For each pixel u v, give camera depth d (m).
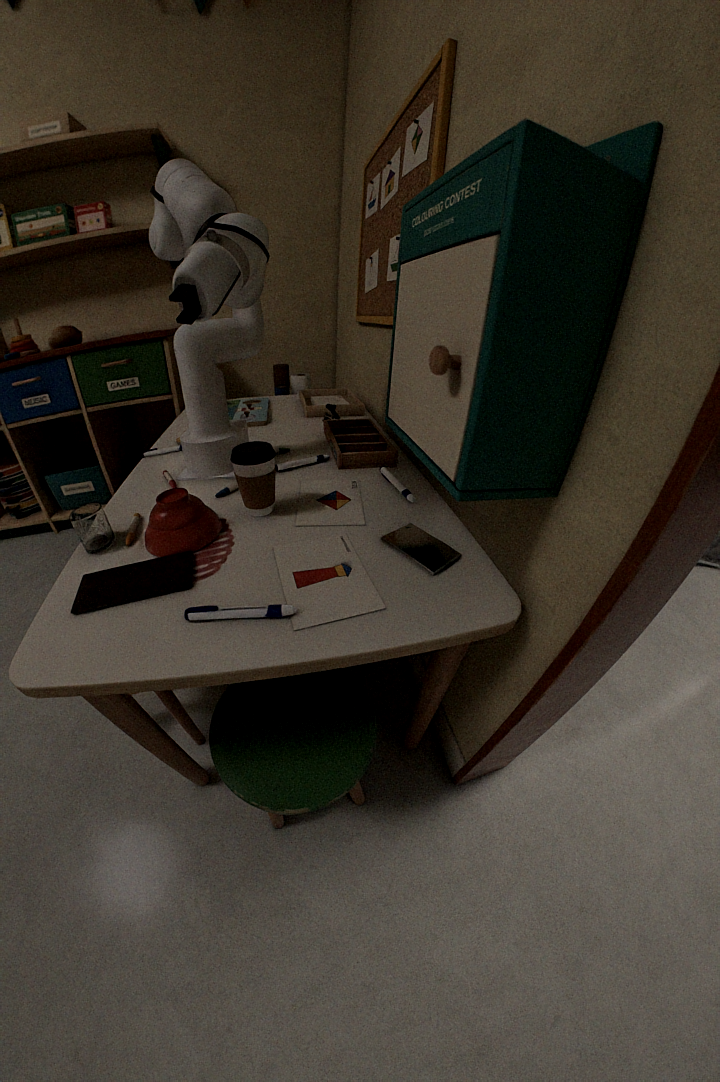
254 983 0.342
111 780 0.575
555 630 0.358
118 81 0.529
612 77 0.122
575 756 0.705
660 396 0.200
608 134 0.151
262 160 0.884
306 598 0.372
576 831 0.564
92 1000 0.260
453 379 0.274
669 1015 0.258
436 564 0.427
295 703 0.504
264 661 0.306
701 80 0.078
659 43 0.082
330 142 0.889
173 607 0.346
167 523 0.400
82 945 0.321
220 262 0.273
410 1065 0.258
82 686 0.257
